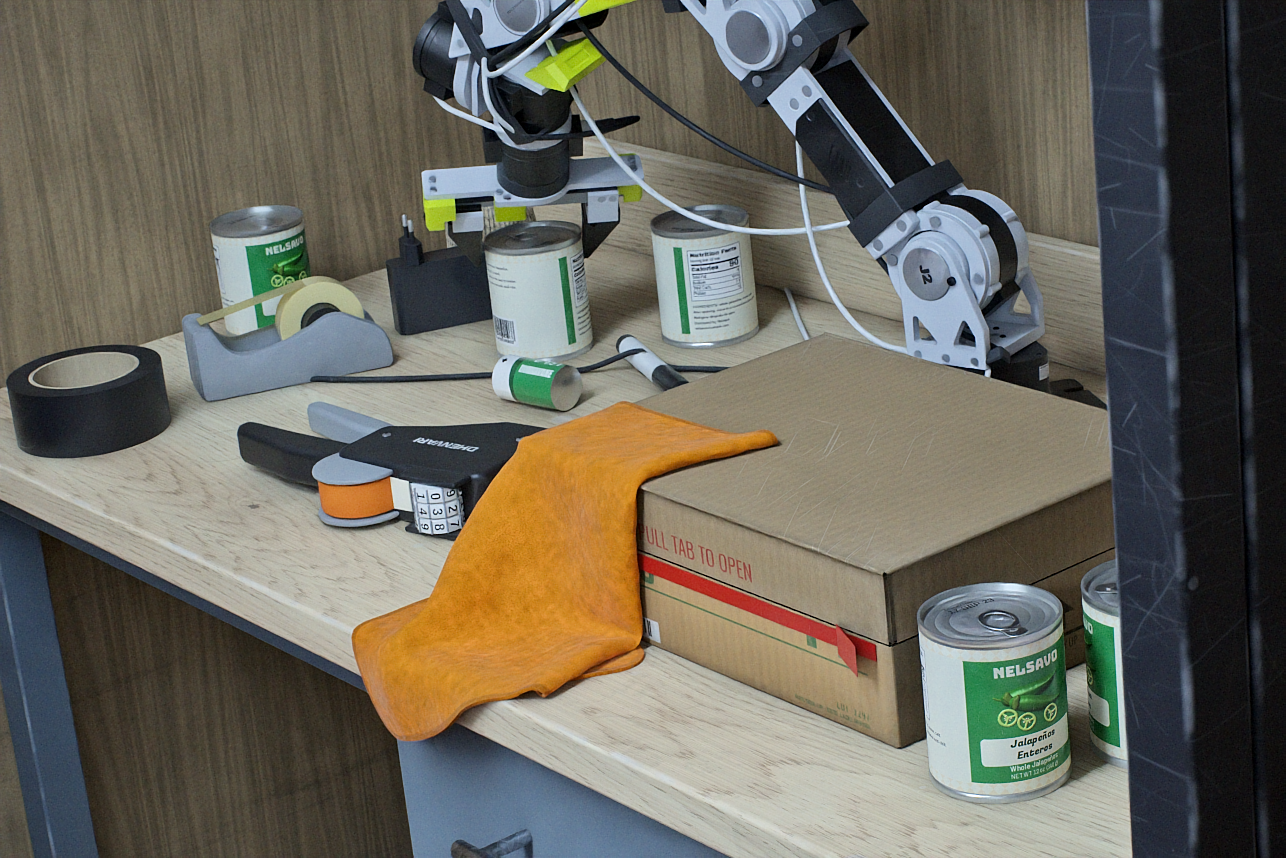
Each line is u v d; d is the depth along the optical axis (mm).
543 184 2243
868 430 1812
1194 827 904
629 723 1713
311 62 2550
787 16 2019
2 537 2371
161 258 2500
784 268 2421
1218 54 839
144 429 2247
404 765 1939
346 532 2035
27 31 2383
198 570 2024
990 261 1994
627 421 1863
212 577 2010
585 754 1701
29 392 2233
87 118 2431
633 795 1674
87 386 2232
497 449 2033
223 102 2506
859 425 1822
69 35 2406
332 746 2712
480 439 2055
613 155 2198
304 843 2715
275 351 2322
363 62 2582
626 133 2579
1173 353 854
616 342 2317
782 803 1602
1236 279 867
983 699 1557
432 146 2644
